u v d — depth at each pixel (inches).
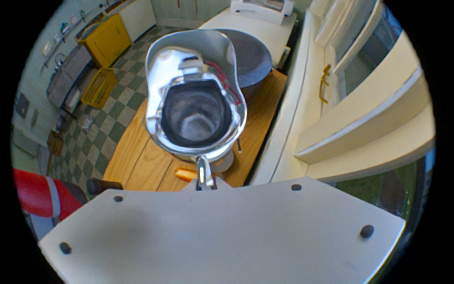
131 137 25.50
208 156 9.57
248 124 26.89
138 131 25.87
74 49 40.78
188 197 2.99
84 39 38.62
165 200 2.80
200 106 13.44
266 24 37.29
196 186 5.62
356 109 6.35
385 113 3.96
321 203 2.07
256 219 2.02
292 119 16.77
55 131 54.84
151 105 6.02
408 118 2.32
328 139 9.46
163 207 2.49
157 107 6.28
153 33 83.07
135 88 68.29
